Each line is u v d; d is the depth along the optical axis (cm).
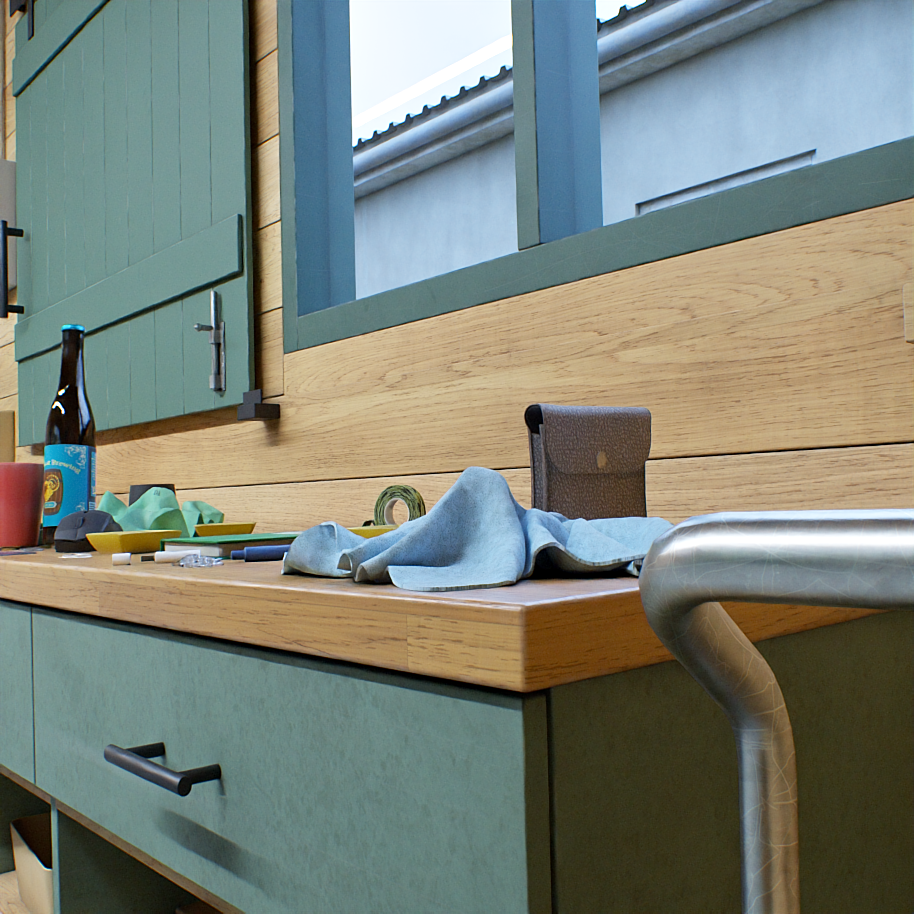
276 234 171.6
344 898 64.2
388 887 60.7
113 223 217.6
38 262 255.2
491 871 53.6
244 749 74.1
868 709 74.1
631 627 55.6
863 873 72.9
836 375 94.2
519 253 126.7
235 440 182.6
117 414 216.0
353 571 65.5
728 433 103.3
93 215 226.5
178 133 193.1
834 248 94.3
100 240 223.3
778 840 43.3
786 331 98.1
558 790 53.0
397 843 59.9
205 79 184.5
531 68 125.0
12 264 277.1
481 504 68.1
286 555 72.9
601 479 89.2
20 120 266.6
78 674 99.9
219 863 77.2
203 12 185.1
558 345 121.4
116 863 115.0
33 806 182.7
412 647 57.2
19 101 267.3
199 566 88.9
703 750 61.1
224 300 178.9
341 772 64.4
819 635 70.0
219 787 77.1
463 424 134.7
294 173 167.5
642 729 57.5
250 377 172.8
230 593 73.5
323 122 171.4
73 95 236.3
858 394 92.5
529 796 51.9
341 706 64.4
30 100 260.6
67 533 127.8
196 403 187.4
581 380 118.6
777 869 43.2
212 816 78.0
